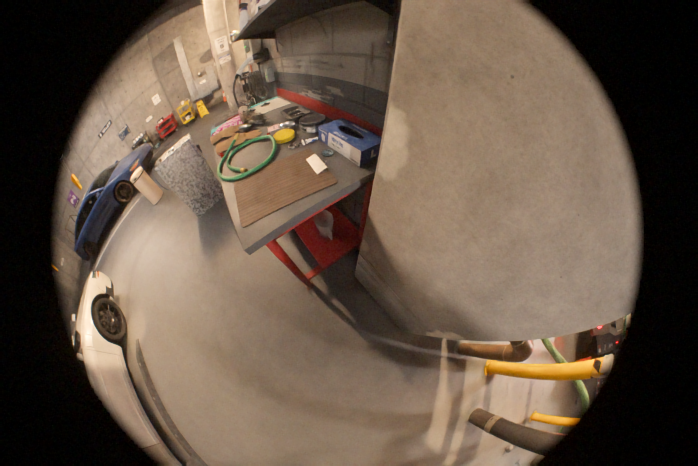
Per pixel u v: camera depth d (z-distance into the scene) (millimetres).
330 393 844
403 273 566
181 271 1189
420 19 77
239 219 441
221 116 3052
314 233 1186
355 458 514
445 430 590
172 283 1117
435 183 265
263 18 205
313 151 584
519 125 95
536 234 137
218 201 1593
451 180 233
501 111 105
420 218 350
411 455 486
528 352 354
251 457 387
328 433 661
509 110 95
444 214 286
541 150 86
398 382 879
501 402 597
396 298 770
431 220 324
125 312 770
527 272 168
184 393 596
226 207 1550
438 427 623
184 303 1047
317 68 540
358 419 734
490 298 266
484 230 223
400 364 947
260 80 957
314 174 518
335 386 873
